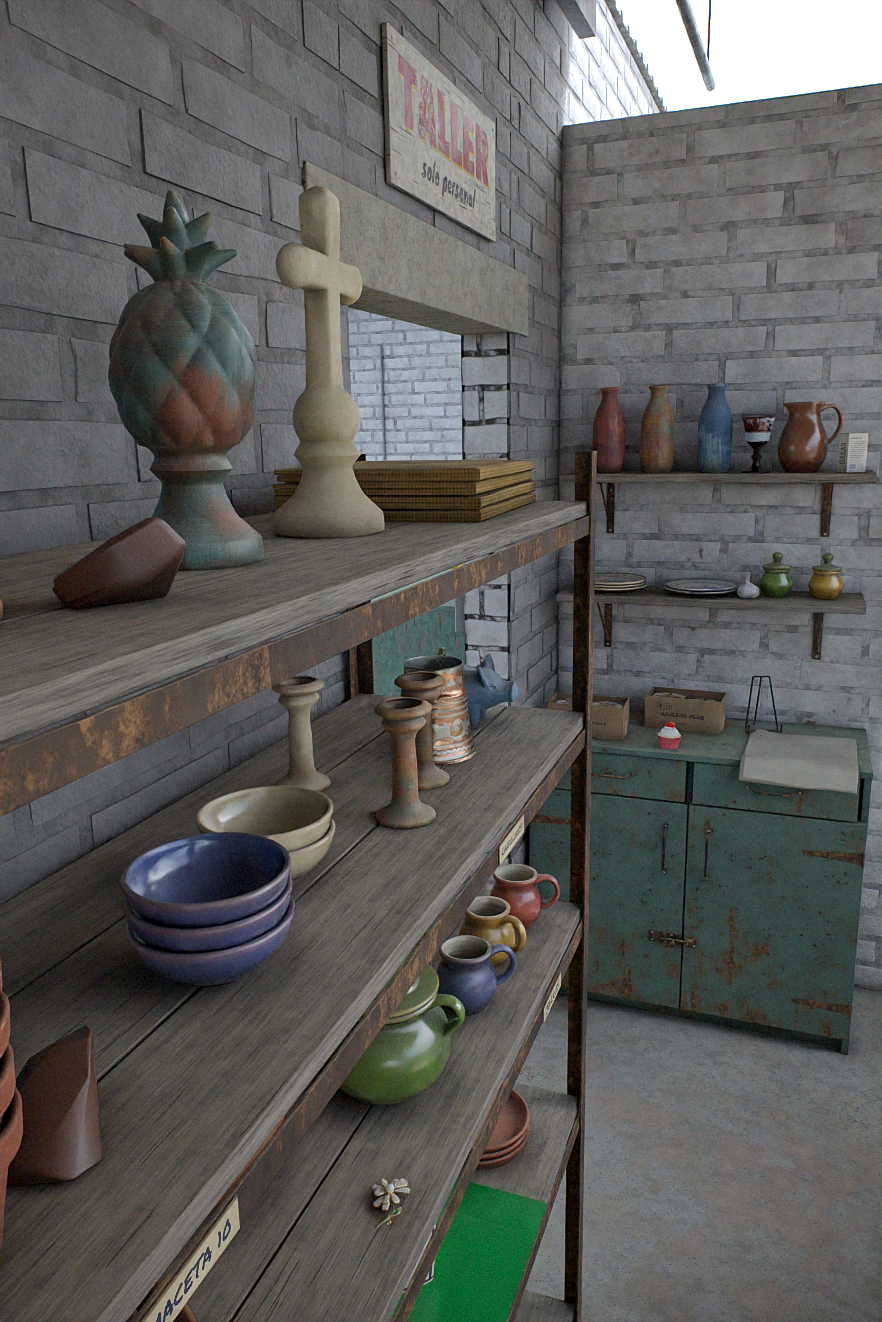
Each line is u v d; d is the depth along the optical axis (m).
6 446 1.002
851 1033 2.968
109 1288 0.550
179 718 0.555
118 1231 0.589
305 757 1.308
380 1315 0.932
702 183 2.857
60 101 1.045
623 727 2.948
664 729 2.873
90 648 0.536
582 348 3.083
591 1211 2.312
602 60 3.413
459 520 1.241
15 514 1.022
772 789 2.753
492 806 1.246
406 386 7.501
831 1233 2.235
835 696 3.035
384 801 1.270
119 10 1.124
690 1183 2.392
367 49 1.720
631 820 2.925
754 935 2.864
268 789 1.112
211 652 0.589
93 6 1.080
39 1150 0.626
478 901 1.563
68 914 0.984
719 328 2.926
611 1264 2.164
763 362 2.902
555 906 1.726
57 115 1.042
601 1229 2.259
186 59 1.239
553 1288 2.107
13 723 0.444
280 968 0.877
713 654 3.147
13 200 0.993
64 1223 0.596
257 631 0.637
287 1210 1.061
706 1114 2.631
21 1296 0.546
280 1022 0.796
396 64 1.797
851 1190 2.360
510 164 2.524
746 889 2.842
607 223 2.976
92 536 1.134
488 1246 1.491
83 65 1.075
